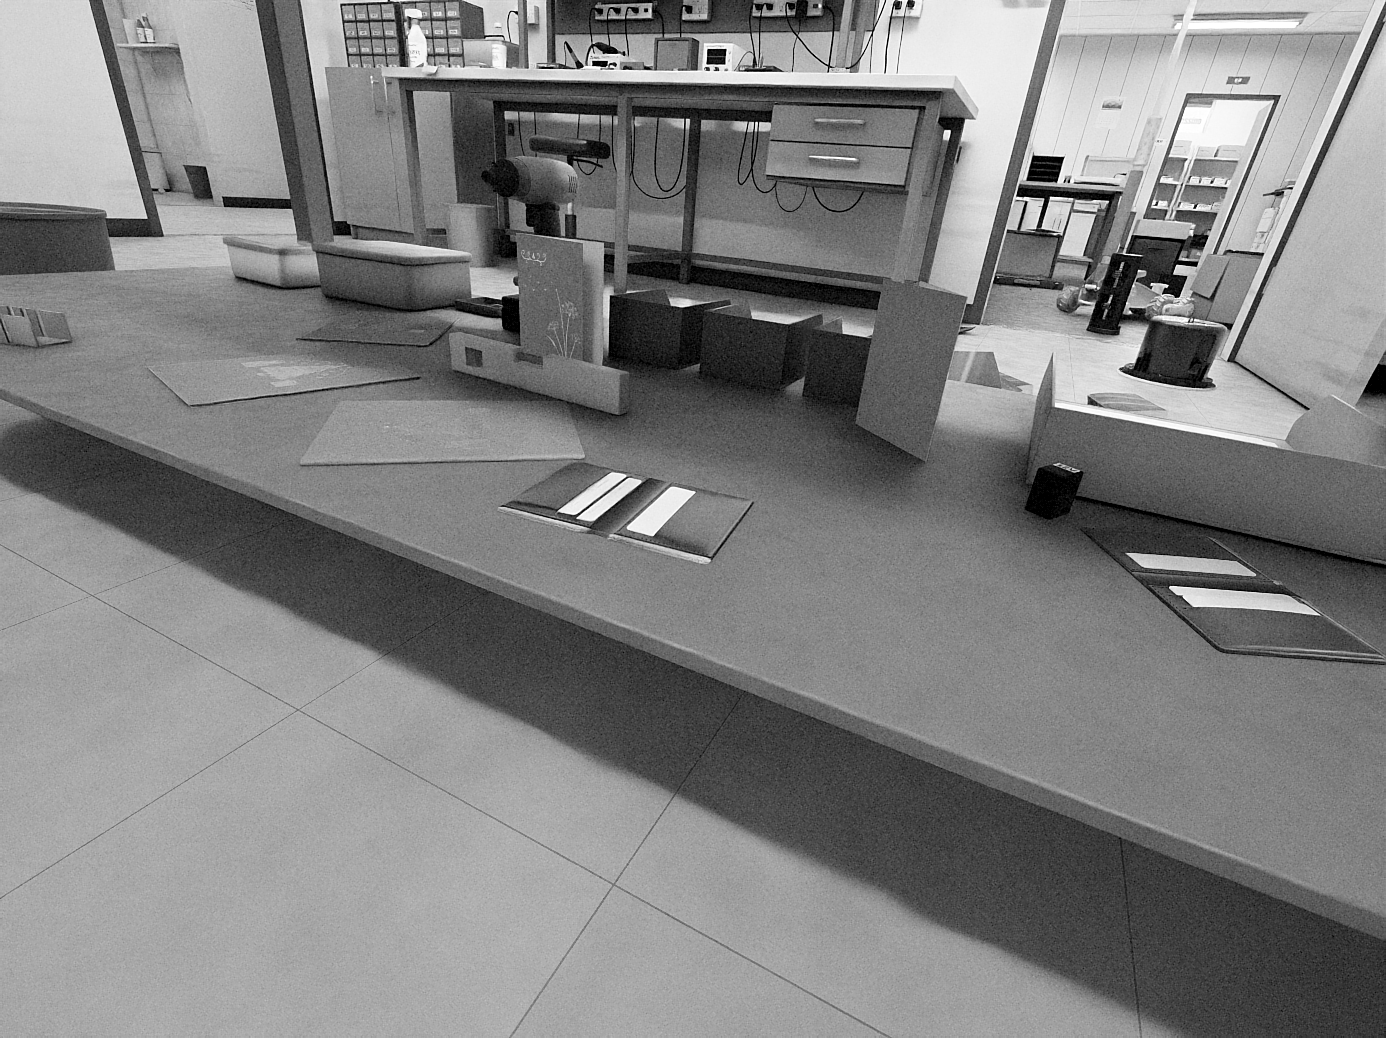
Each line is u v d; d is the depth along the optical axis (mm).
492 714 538
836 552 413
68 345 685
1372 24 2054
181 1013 334
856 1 2593
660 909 403
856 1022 356
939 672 312
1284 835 242
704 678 600
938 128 2410
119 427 498
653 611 338
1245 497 476
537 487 455
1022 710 293
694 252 3281
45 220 1077
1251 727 295
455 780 476
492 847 431
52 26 2713
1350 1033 372
